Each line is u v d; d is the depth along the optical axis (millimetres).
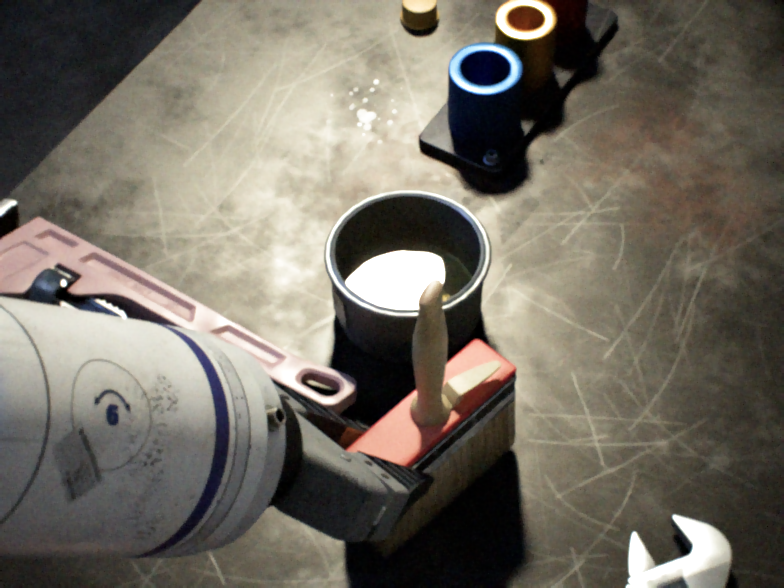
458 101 1075
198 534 716
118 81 2418
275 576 918
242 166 1101
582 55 1146
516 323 1019
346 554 925
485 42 1087
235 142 1114
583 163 1097
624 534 930
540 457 961
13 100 2398
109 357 662
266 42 1171
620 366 998
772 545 925
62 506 641
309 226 1069
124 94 1142
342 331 1018
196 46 1169
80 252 1032
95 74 2427
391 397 988
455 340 996
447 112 1116
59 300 1009
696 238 1057
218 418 702
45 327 646
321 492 781
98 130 1122
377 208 1012
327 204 1080
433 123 1110
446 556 923
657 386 989
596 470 955
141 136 1118
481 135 1088
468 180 1090
